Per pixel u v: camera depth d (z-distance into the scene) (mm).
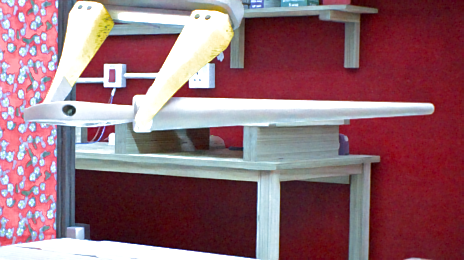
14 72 1542
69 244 1537
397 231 3515
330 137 3414
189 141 3668
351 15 3525
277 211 3122
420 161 3458
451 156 3394
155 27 4049
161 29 4032
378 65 3535
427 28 3428
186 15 784
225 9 767
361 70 3573
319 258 3694
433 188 3434
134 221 4183
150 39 4104
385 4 3512
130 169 3415
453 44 3377
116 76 4172
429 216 3446
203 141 3730
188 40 757
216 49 764
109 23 827
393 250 3526
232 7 767
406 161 3487
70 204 1618
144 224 4154
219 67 3917
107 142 4214
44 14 1583
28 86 1565
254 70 3826
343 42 3609
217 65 3922
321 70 3664
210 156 3362
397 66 3494
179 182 4045
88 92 4304
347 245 3627
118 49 4202
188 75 759
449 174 3400
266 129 3147
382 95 3530
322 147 3381
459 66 3368
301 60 3709
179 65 751
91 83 4292
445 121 3402
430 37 3423
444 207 3414
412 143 3472
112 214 4250
